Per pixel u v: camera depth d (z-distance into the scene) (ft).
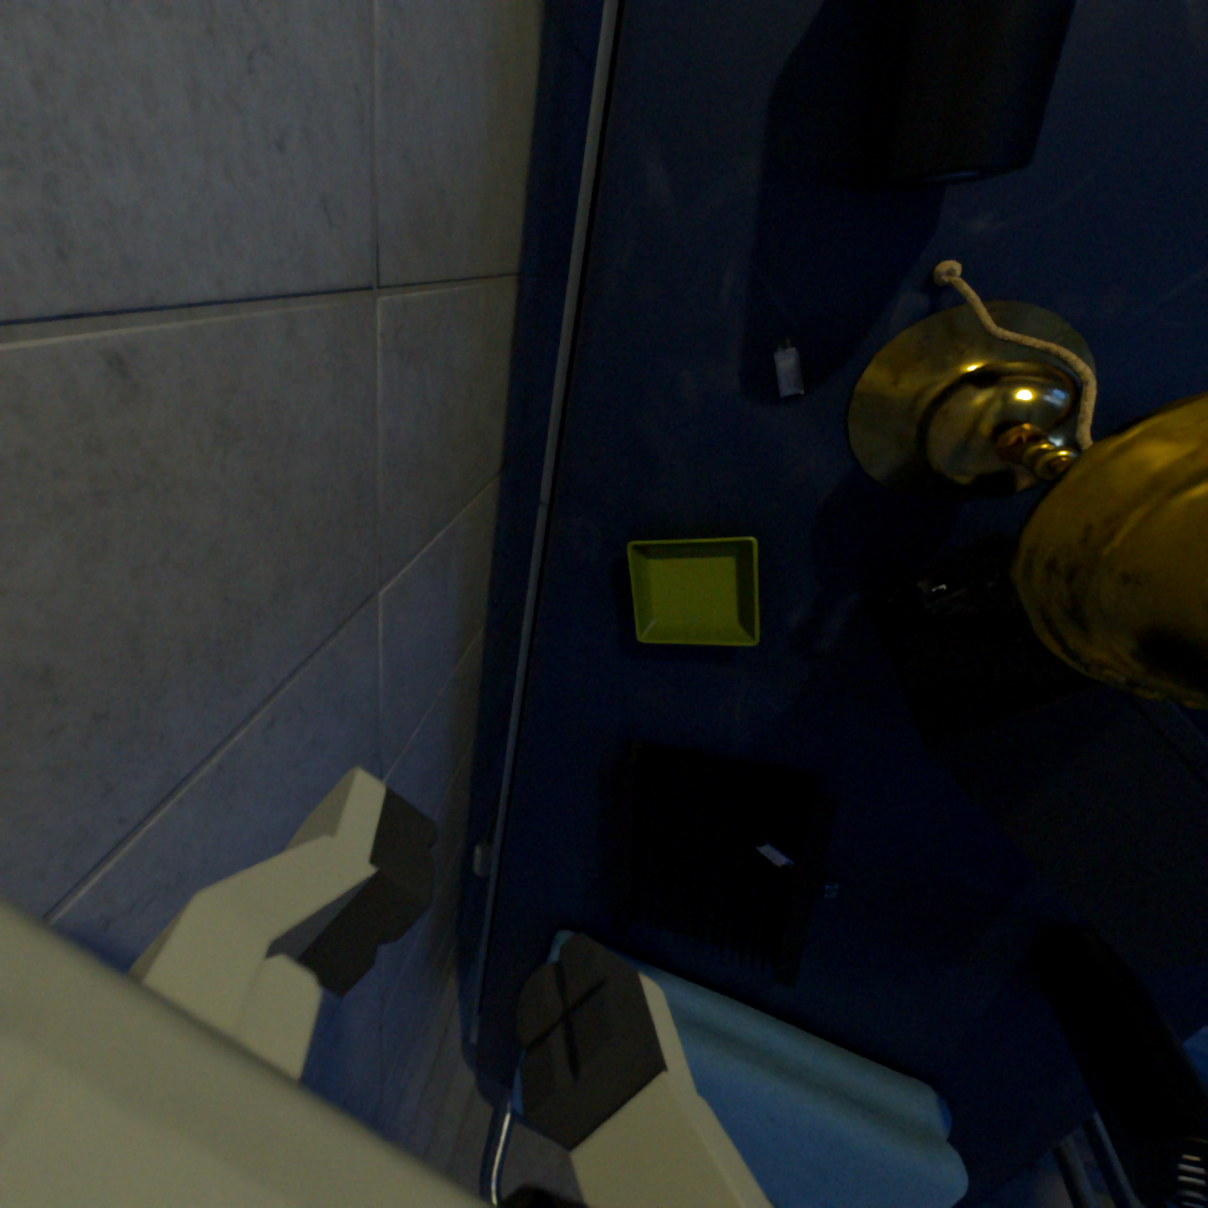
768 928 1.823
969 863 1.531
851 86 0.998
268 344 0.860
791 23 0.994
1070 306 1.024
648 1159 0.235
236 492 0.866
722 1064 1.853
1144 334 1.007
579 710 1.762
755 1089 1.818
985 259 1.033
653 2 1.040
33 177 0.525
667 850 1.858
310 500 1.053
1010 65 0.720
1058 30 0.712
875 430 1.187
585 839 1.978
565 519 1.522
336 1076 1.949
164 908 0.922
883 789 1.528
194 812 0.940
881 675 1.408
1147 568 0.515
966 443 0.944
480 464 1.949
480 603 2.352
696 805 1.741
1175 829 0.853
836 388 1.191
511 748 2.193
